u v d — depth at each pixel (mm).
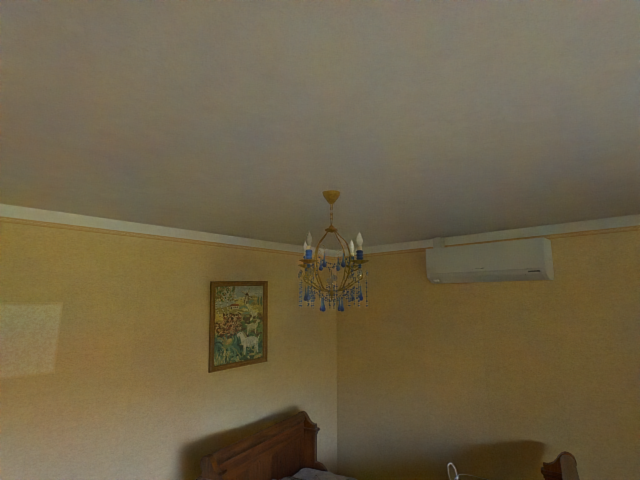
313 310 4101
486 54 952
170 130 1363
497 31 874
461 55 954
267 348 3598
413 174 1822
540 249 2837
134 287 2852
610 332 2679
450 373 3388
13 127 1354
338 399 4189
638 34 894
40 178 1894
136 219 2801
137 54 953
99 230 2730
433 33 877
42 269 2480
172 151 1549
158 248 3006
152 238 2981
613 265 2708
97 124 1323
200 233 3268
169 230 3082
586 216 2715
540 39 902
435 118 1273
